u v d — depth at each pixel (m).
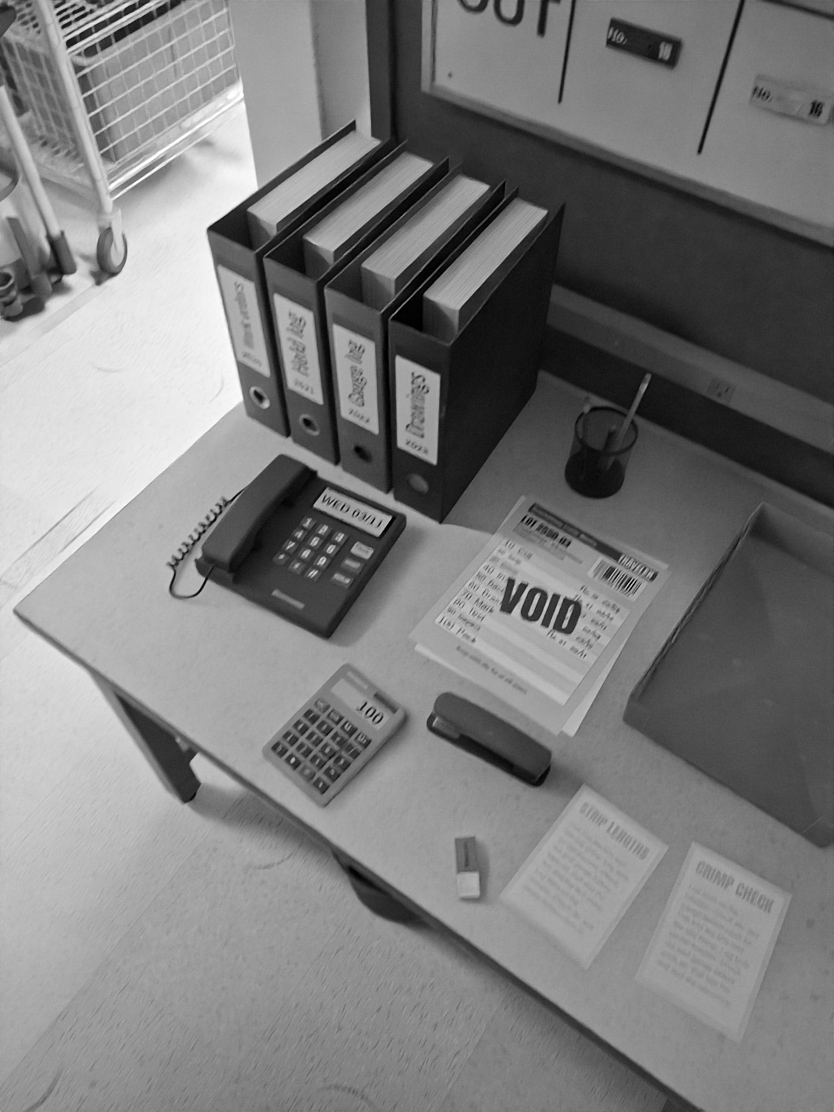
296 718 1.039
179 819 1.734
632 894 0.946
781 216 0.983
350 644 1.110
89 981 1.575
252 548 1.150
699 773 1.019
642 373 1.279
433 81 1.129
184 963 1.591
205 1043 1.522
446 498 1.179
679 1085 0.850
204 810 1.743
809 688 1.073
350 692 1.053
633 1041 0.870
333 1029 1.534
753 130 0.940
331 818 0.990
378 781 1.013
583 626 1.123
